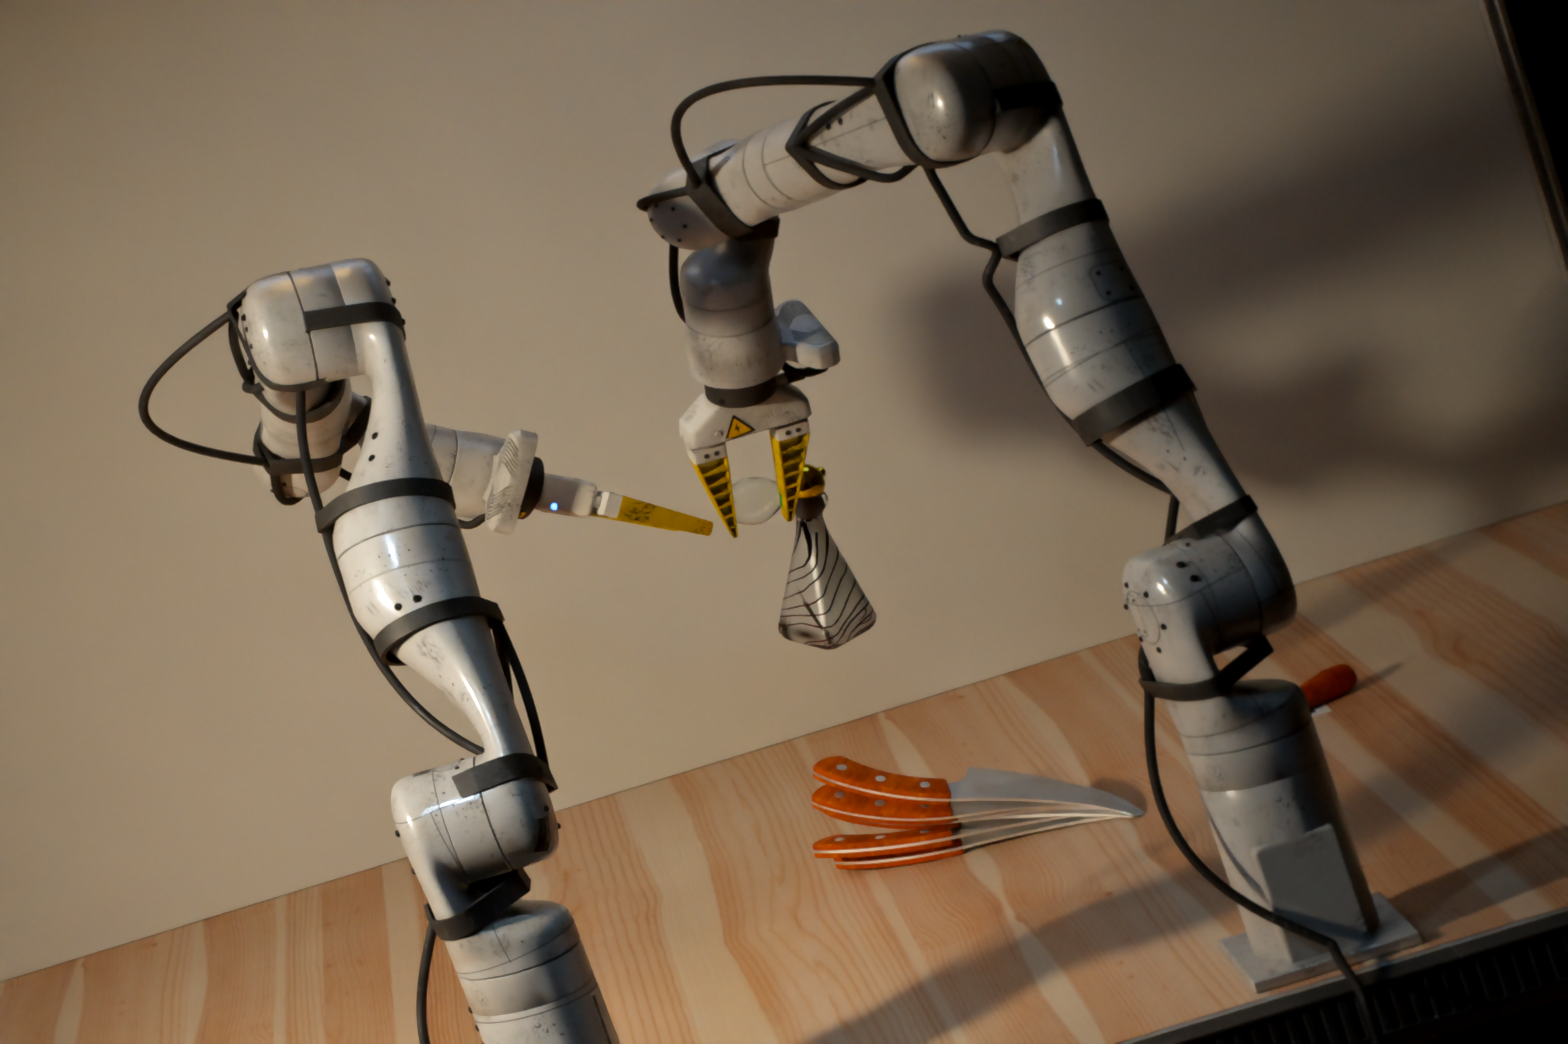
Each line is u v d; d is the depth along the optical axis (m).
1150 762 3.236
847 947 3.651
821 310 4.311
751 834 4.097
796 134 3.350
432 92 4.252
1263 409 4.347
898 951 3.596
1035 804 3.786
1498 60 4.265
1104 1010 3.291
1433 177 4.302
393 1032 3.820
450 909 3.204
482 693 3.217
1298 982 3.217
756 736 4.403
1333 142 4.291
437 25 4.238
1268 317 4.327
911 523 4.361
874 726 4.353
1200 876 3.542
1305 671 4.055
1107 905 3.543
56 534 4.335
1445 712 3.783
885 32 4.254
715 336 3.572
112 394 4.306
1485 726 3.706
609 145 4.269
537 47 4.246
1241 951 3.293
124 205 4.266
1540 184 4.287
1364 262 4.318
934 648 4.389
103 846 4.406
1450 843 3.426
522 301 4.299
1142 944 3.417
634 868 4.107
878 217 4.293
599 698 4.389
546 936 3.216
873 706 4.400
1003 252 3.249
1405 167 4.299
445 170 4.269
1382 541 4.380
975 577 4.375
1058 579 4.378
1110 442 3.233
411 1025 3.824
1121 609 4.387
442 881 3.201
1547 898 3.229
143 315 4.290
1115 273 3.209
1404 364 4.341
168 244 4.276
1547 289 4.330
